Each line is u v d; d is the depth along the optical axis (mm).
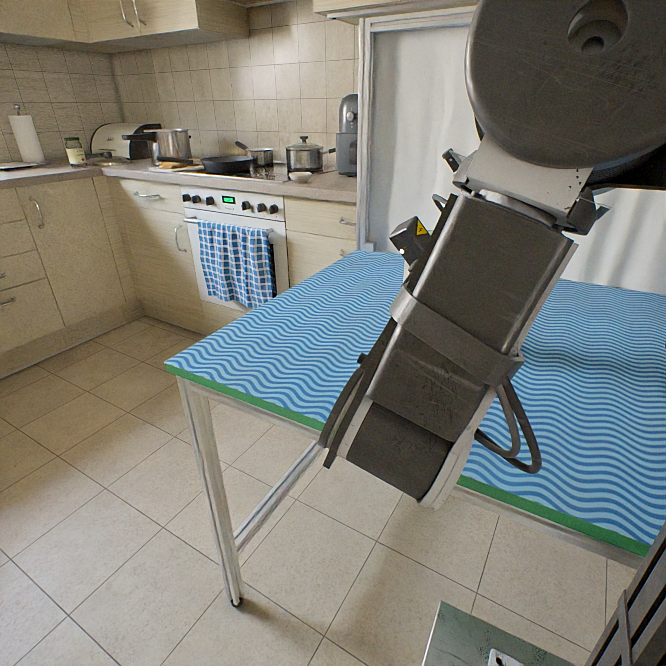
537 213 202
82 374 2070
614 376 688
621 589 1129
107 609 1095
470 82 182
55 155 2469
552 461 524
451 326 205
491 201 210
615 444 550
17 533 1294
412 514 1343
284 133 2187
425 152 1117
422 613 1080
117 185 2163
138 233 2241
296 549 1239
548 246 192
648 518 451
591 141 165
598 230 993
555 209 184
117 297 2402
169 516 1343
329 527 1303
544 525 491
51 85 2367
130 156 2406
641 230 956
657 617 286
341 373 702
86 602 1111
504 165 188
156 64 2433
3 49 2149
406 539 1265
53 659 996
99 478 1484
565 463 521
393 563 1199
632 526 442
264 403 643
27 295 1998
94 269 2247
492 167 190
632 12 154
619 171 202
